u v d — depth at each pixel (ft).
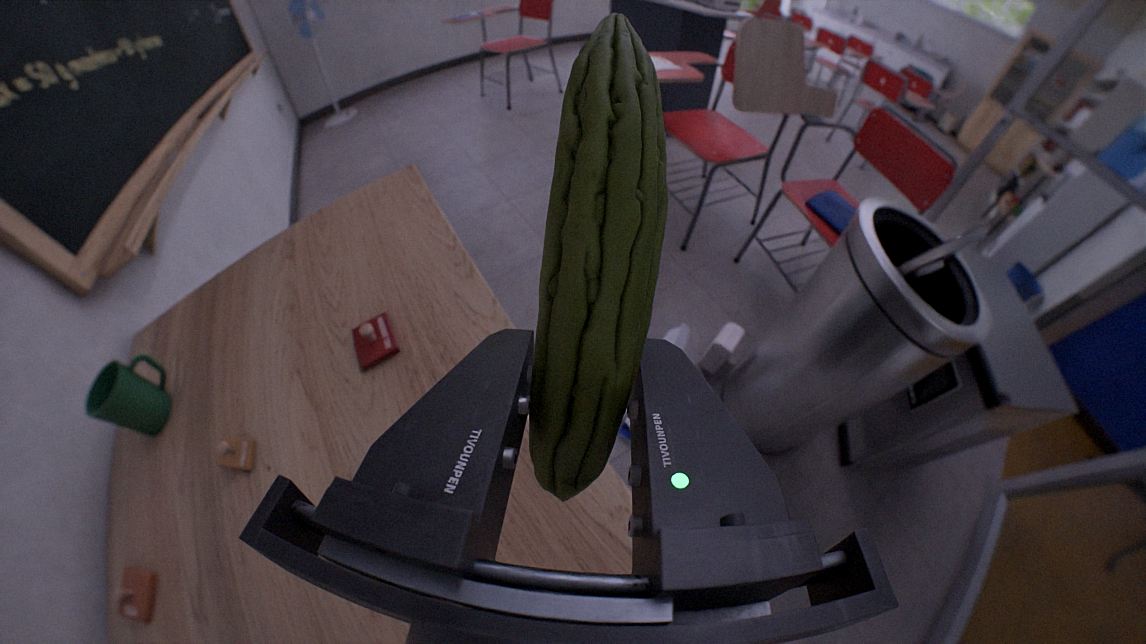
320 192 5.841
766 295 4.286
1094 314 2.011
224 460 0.805
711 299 4.254
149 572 0.526
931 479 2.621
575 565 0.752
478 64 9.676
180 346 1.088
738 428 0.279
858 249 1.530
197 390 0.971
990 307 1.707
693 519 0.208
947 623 1.548
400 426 0.277
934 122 11.088
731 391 3.268
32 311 0.542
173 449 0.814
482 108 7.422
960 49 7.995
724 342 3.274
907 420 2.127
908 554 2.194
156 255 1.488
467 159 6.081
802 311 2.144
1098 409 2.102
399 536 0.173
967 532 2.125
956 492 2.443
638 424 0.328
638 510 0.264
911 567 2.100
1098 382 2.097
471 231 4.957
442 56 9.262
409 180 1.658
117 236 1.080
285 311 1.203
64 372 0.637
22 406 0.426
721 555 0.165
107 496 0.640
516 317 4.131
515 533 0.802
